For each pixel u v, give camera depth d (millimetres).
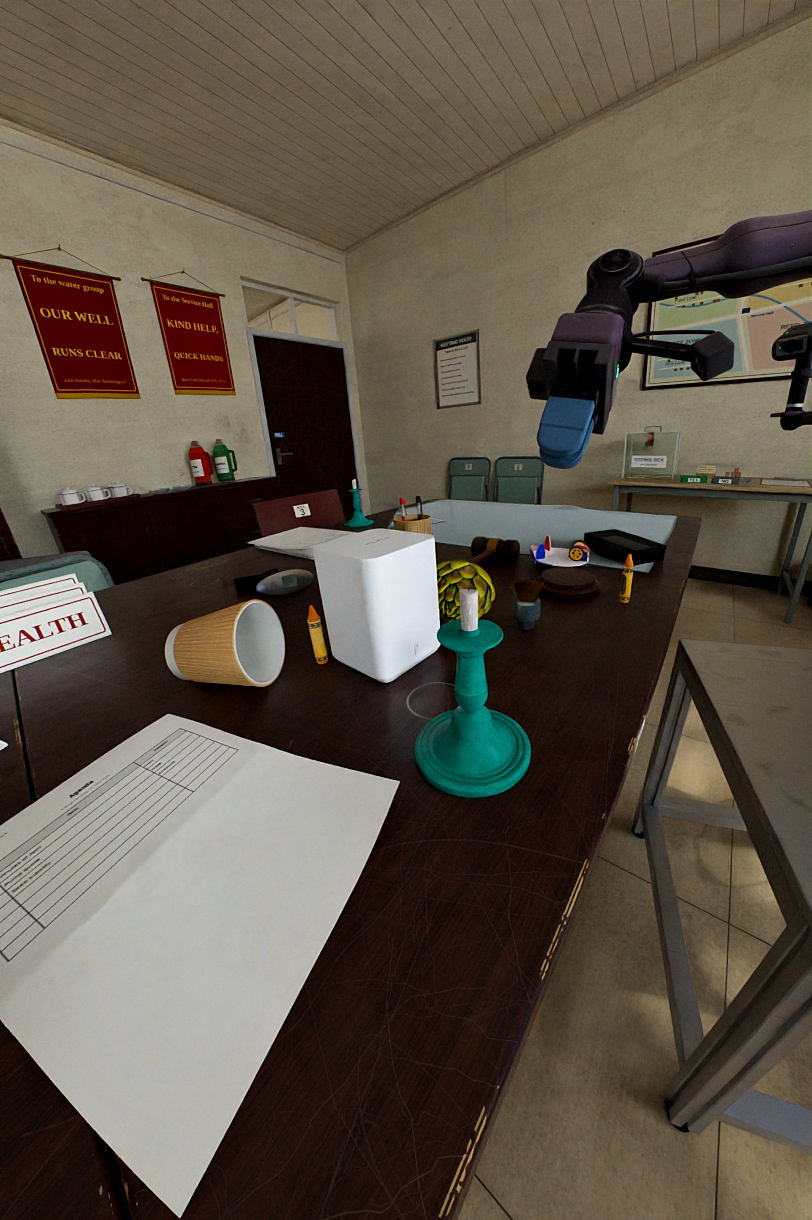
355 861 232
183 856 239
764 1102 429
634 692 380
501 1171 465
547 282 2524
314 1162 122
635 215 2092
